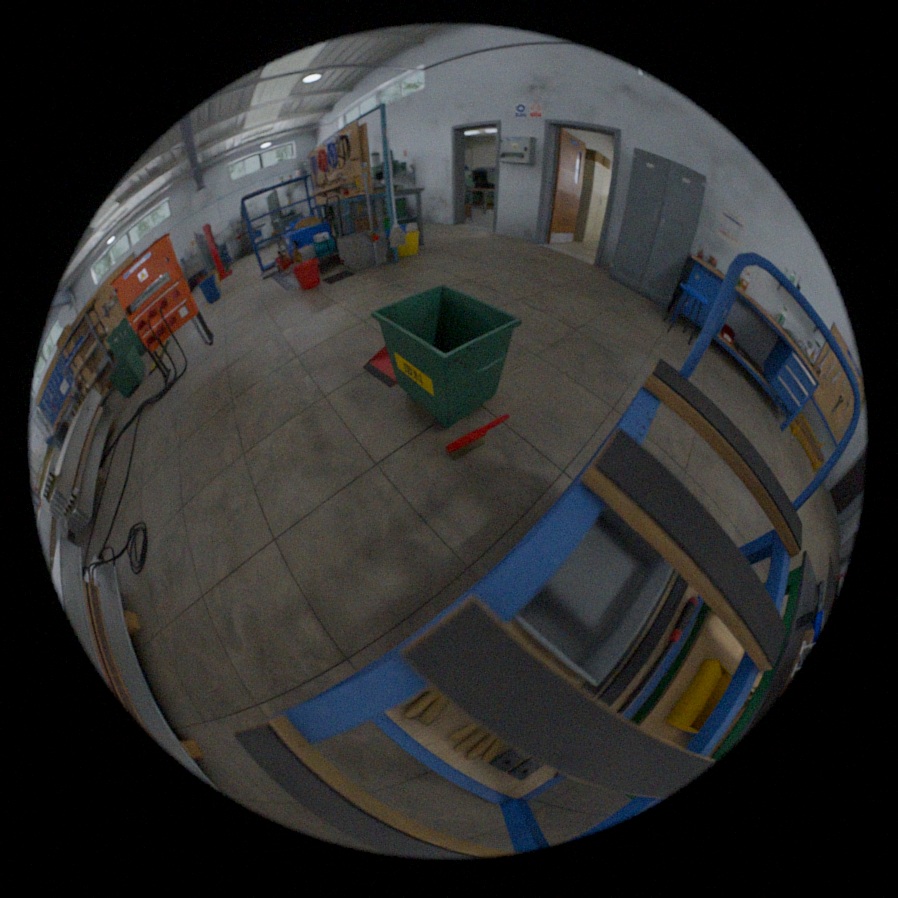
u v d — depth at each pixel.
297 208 5.301
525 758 0.242
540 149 1.720
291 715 0.137
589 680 0.291
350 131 1.169
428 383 0.866
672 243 1.386
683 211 1.018
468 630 0.187
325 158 1.616
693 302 1.462
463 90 1.211
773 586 0.150
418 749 0.281
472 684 0.156
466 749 0.271
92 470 0.696
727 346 1.423
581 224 3.177
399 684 0.181
